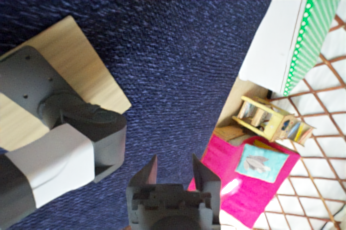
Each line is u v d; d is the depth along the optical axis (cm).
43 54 27.7
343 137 236.2
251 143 226.5
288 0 125.3
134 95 43.5
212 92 64.9
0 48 25.1
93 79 34.5
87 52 31.6
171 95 51.9
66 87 31.0
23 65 26.0
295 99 264.3
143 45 38.9
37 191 18.7
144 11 35.6
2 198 16.3
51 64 29.0
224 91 70.0
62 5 27.2
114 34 34.0
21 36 25.9
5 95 26.3
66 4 27.4
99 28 31.9
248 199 260.5
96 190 50.2
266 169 212.4
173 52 45.1
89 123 24.4
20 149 20.3
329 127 249.1
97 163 25.6
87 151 22.0
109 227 62.9
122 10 32.9
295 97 262.8
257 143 228.3
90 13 29.9
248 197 259.9
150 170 23.9
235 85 212.3
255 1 56.0
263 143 230.9
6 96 26.4
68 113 24.7
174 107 55.2
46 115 28.1
